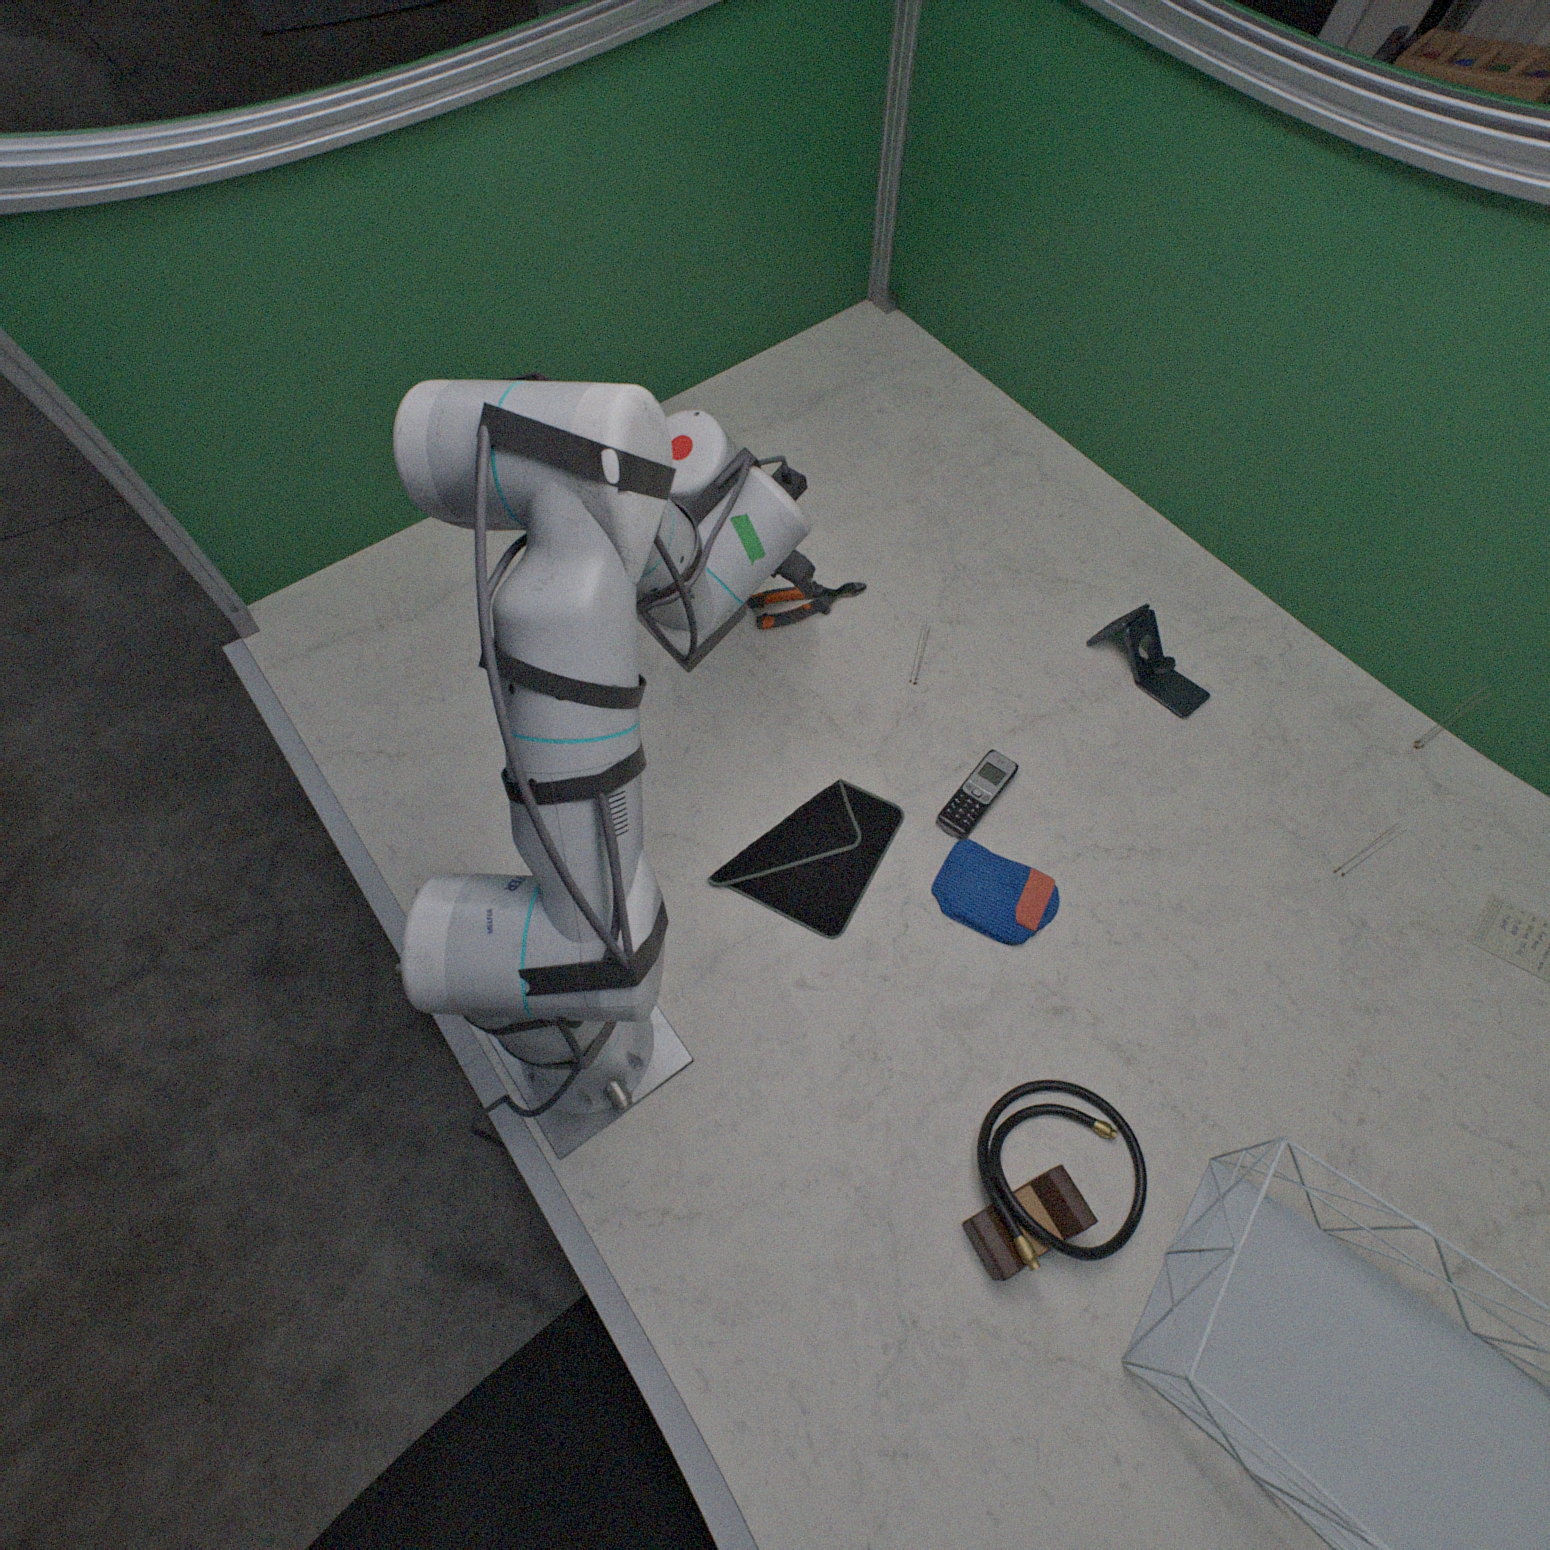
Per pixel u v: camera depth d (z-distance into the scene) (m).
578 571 0.643
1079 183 1.335
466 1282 1.640
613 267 1.422
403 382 1.351
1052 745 1.321
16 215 1.031
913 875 1.228
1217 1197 1.036
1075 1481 0.929
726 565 1.002
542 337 1.434
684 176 1.389
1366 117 1.040
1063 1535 0.913
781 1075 1.108
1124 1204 1.039
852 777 1.301
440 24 3.644
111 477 1.189
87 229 1.056
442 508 0.679
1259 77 1.091
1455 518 1.167
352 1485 1.523
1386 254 1.091
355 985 1.896
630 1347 0.983
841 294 1.749
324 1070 1.816
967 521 1.526
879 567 1.483
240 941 1.944
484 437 0.622
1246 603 1.436
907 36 1.430
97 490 2.556
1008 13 1.313
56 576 2.415
